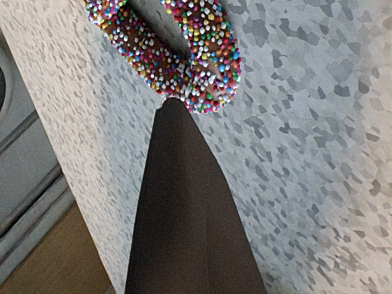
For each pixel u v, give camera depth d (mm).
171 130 51
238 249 51
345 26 108
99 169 278
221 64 132
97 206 315
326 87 120
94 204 318
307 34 117
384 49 103
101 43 201
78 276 2495
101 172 278
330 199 139
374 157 119
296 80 127
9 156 2287
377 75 107
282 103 136
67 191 2409
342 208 137
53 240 2353
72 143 292
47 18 231
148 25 168
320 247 154
